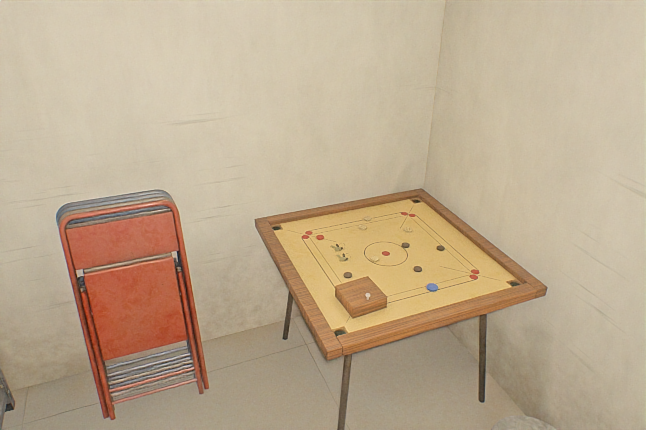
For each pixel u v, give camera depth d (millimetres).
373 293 1653
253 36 1811
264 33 1821
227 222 2127
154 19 1663
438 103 2211
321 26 1890
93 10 1586
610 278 1525
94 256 1835
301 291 1700
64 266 1941
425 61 2132
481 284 1777
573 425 1783
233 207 2104
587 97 1488
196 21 1715
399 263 1886
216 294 2279
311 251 1951
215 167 1990
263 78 1897
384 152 2269
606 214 1498
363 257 1918
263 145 2025
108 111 1741
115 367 2080
